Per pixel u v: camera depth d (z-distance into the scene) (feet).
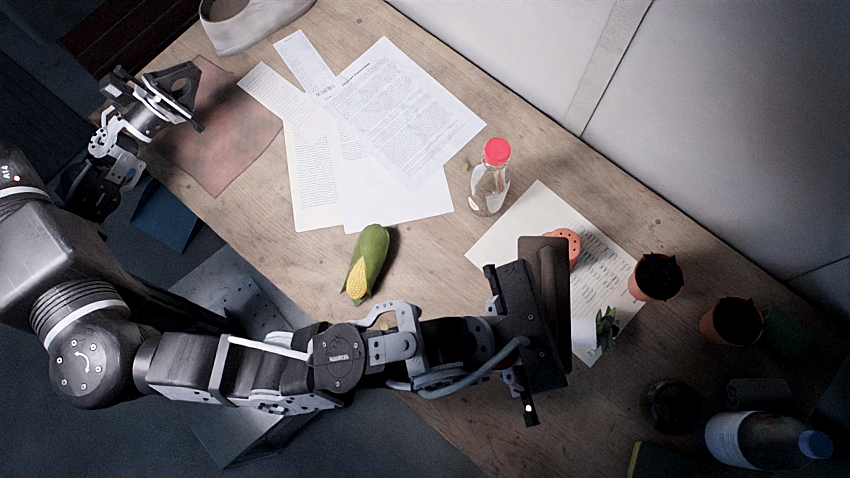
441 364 1.571
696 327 3.218
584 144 3.571
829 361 3.150
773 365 3.149
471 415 3.095
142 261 6.335
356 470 5.651
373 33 3.843
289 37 3.842
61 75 7.079
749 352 3.172
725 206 3.156
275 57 3.798
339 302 3.293
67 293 2.140
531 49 3.265
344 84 3.723
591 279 3.310
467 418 3.090
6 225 2.125
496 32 3.370
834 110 2.230
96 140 2.993
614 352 3.184
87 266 2.176
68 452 5.742
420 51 3.795
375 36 3.836
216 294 4.622
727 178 2.967
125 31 5.728
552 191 3.480
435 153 3.564
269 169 3.553
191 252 6.358
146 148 3.610
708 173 3.040
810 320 3.220
